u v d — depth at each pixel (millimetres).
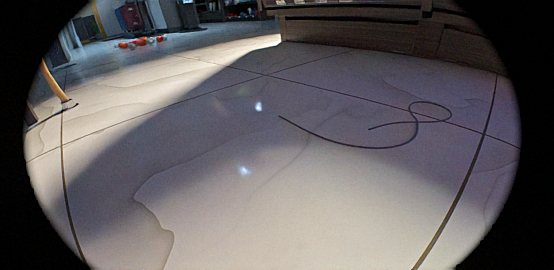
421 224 219
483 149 315
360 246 206
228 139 396
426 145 339
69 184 310
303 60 870
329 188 278
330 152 343
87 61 1542
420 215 229
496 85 558
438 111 435
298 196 270
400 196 256
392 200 252
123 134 441
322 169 310
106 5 5559
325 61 835
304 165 320
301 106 496
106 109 575
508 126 365
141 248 215
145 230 237
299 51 1034
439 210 231
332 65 779
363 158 324
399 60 808
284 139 383
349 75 668
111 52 1818
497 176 261
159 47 1644
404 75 646
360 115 440
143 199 280
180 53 1262
